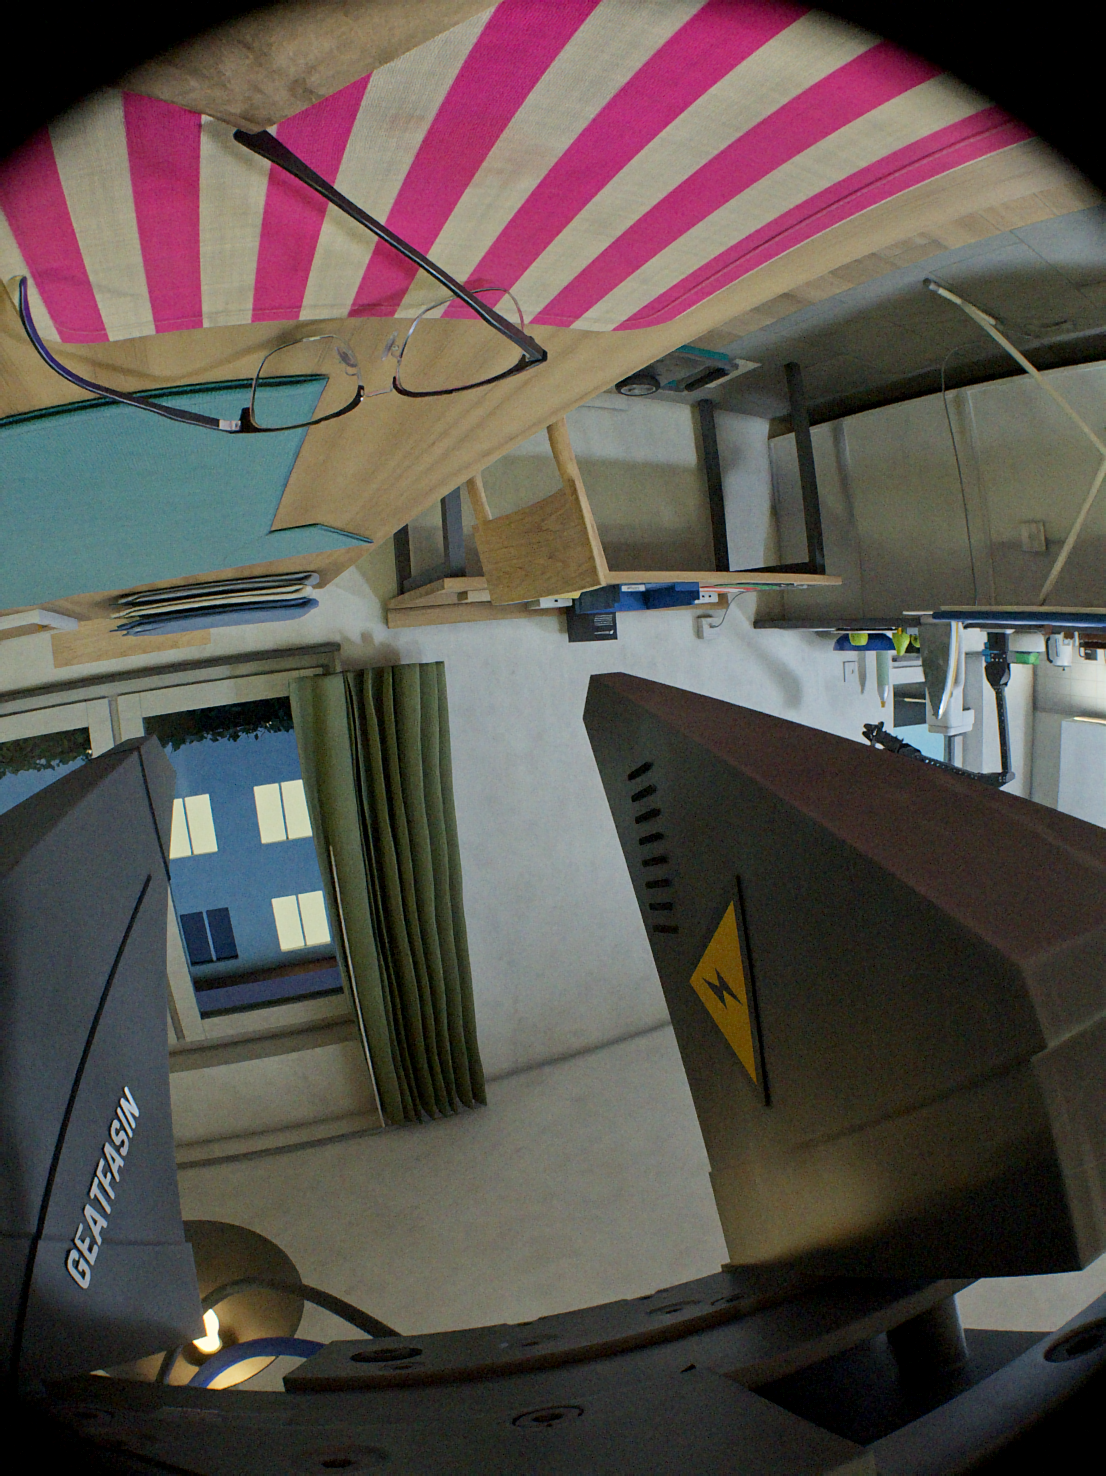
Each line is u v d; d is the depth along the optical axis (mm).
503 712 2439
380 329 260
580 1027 2747
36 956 57
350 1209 1896
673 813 86
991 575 1918
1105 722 3175
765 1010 66
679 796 83
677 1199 1871
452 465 525
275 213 152
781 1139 63
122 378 246
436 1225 1833
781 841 60
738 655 2801
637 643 2608
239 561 832
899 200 149
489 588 1397
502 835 2500
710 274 217
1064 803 3435
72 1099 57
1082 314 1217
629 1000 2822
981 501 1882
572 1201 1914
